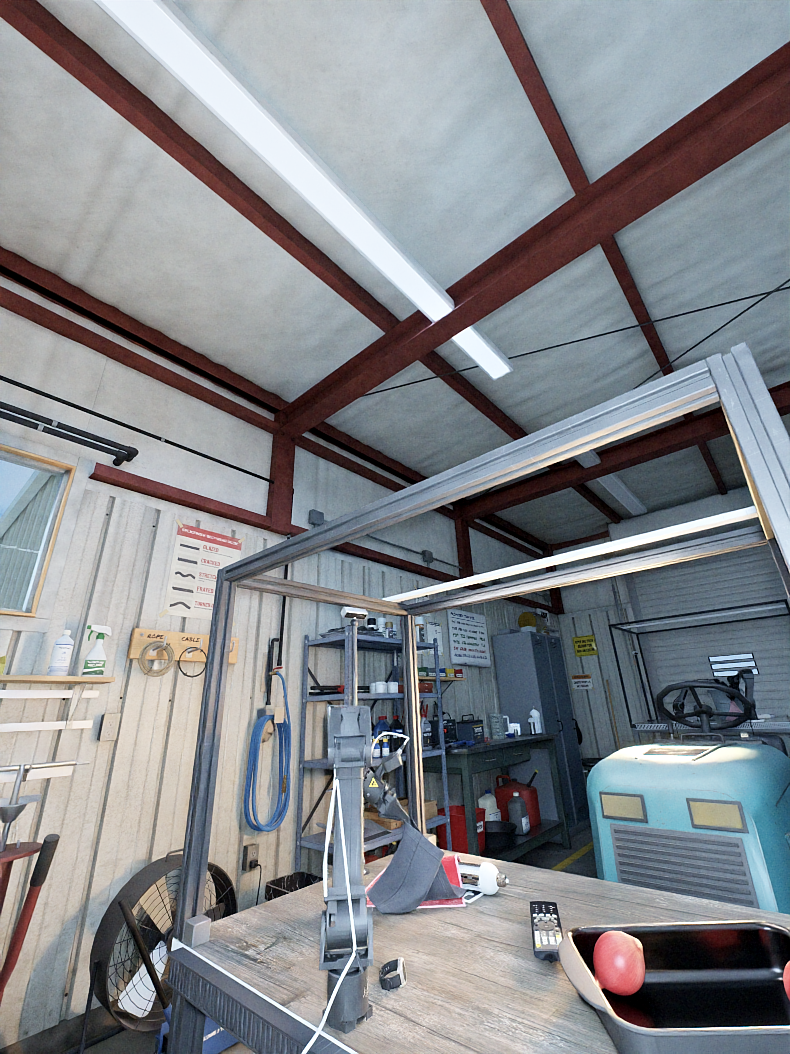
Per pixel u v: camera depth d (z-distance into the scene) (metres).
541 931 0.809
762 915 0.884
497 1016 0.634
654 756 1.354
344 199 1.878
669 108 1.754
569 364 3.090
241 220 2.119
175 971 0.821
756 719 3.714
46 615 1.951
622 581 5.862
